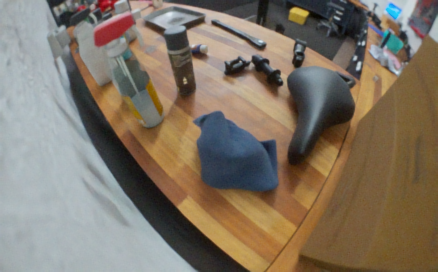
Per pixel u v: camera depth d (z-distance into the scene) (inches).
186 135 14.07
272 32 23.25
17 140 2.31
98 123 33.37
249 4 113.41
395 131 6.88
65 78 22.16
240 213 11.17
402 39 42.84
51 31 14.05
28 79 4.56
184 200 11.56
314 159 13.05
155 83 17.18
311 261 8.75
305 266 9.07
